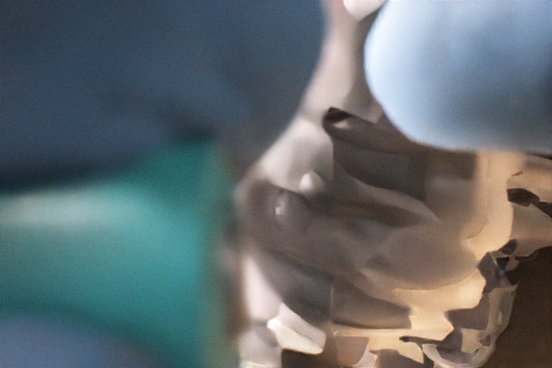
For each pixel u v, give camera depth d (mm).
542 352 143
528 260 151
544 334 143
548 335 142
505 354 152
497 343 155
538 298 147
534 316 147
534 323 146
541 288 146
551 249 146
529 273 150
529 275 150
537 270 148
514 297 153
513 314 152
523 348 148
